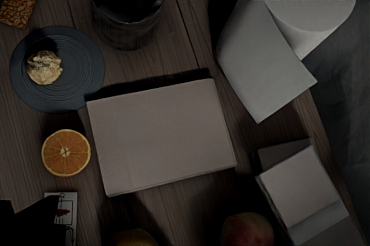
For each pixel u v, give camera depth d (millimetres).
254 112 702
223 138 703
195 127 700
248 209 703
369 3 713
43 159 634
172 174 677
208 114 708
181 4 760
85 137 681
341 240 641
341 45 823
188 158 687
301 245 629
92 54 708
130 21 663
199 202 691
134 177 666
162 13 749
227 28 659
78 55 702
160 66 728
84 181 667
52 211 386
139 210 672
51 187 657
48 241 347
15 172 652
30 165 658
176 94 707
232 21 630
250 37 585
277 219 652
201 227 683
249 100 690
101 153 665
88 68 701
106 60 714
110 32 661
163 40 739
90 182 668
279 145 692
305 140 703
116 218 663
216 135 702
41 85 682
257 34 564
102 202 665
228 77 720
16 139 663
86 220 655
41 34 701
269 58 566
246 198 706
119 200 670
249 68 630
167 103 700
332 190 656
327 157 746
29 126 670
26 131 668
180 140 691
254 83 642
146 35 685
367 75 776
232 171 711
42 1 717
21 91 677
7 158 654
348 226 648
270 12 515
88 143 648
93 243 650
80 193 662
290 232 630
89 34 718
